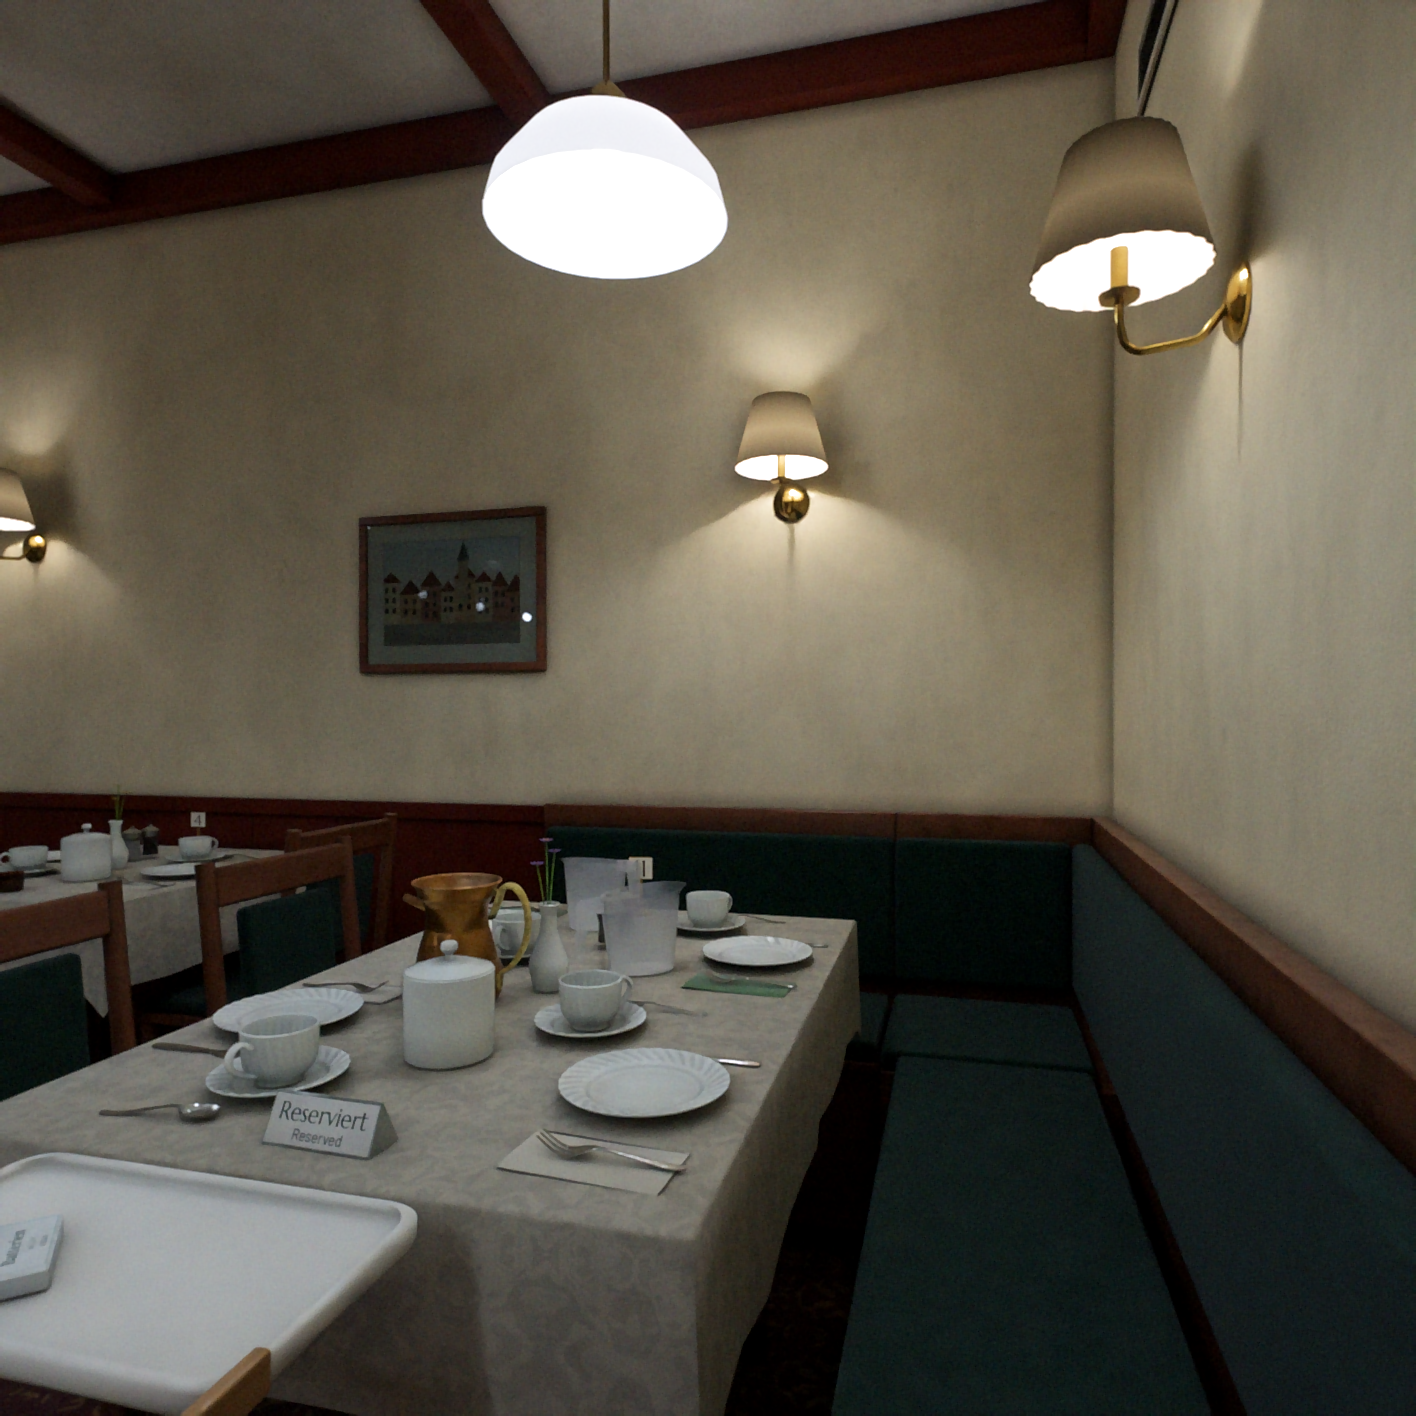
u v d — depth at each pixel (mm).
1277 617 1106
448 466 2790
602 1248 775
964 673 2409
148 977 2198
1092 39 2248
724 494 2571
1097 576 2325
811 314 2506
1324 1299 690
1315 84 992
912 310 2437
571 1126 961
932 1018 2152
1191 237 1294
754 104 2482
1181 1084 1136
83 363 3140
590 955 1640
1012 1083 1774
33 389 3196
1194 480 1501
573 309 2683
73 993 1445
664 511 2616
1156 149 1205
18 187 3090
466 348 2772
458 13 2204
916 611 2439
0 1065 1327
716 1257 823
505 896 2750
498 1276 797
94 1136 942
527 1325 791
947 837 2372
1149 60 1843
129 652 3099
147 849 2751
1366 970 863
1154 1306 1109
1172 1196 1186
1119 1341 1047
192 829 3038
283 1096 940
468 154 2702
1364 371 868
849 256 2479
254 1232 740
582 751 2684
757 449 2290
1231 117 1301
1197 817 1480
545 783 2715
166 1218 762
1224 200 1334
